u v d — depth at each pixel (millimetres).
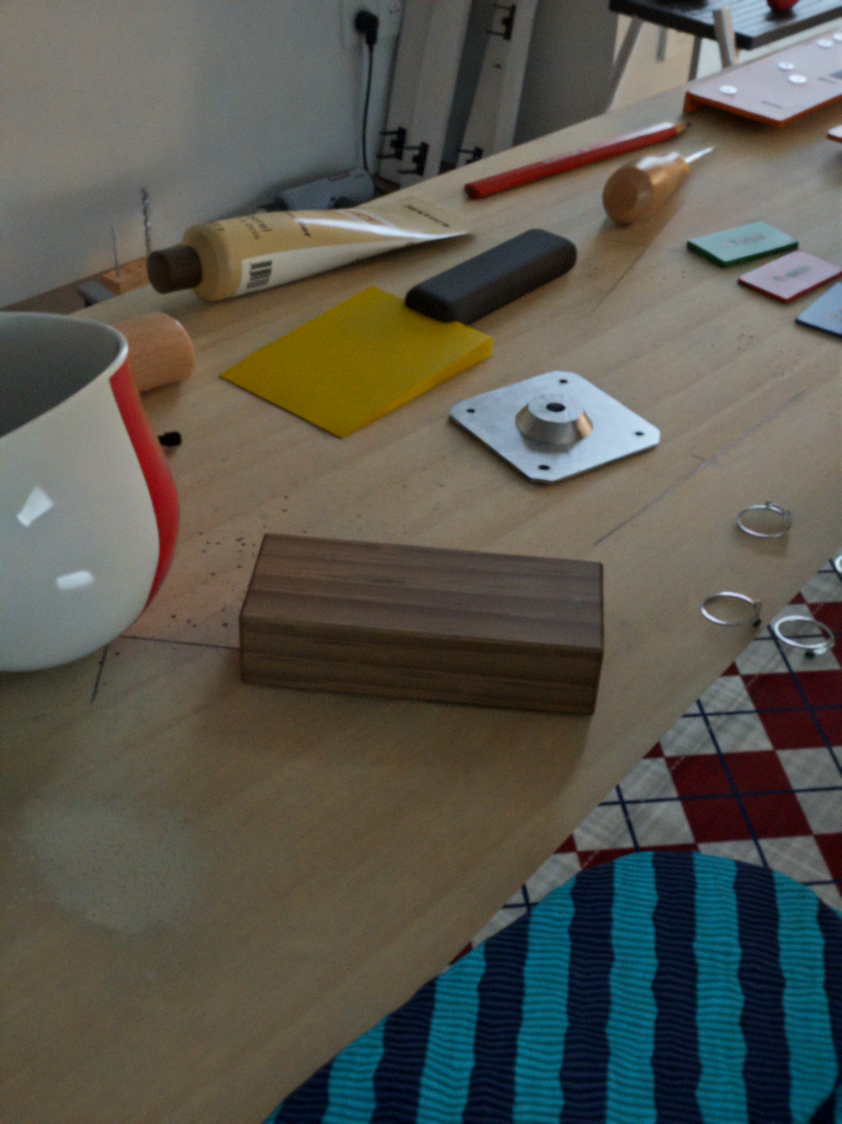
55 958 369
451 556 466
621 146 819
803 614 487
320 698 451
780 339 653
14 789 415
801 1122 329
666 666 470
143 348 575
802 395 614
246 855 399
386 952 375
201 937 376
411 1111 326
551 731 443
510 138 2587
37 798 413
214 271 638
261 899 387
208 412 583
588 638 436
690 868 387
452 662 440
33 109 2184
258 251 646
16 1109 335
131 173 2371
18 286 2306
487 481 552
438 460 562
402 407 593
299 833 406
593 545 521
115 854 395
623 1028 346
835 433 590
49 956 370
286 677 450
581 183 788
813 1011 352
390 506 536
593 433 577
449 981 356
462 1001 350
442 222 726
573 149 827
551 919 373
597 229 741
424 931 381
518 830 410
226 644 470
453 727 443
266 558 461
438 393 603
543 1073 335
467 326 632
